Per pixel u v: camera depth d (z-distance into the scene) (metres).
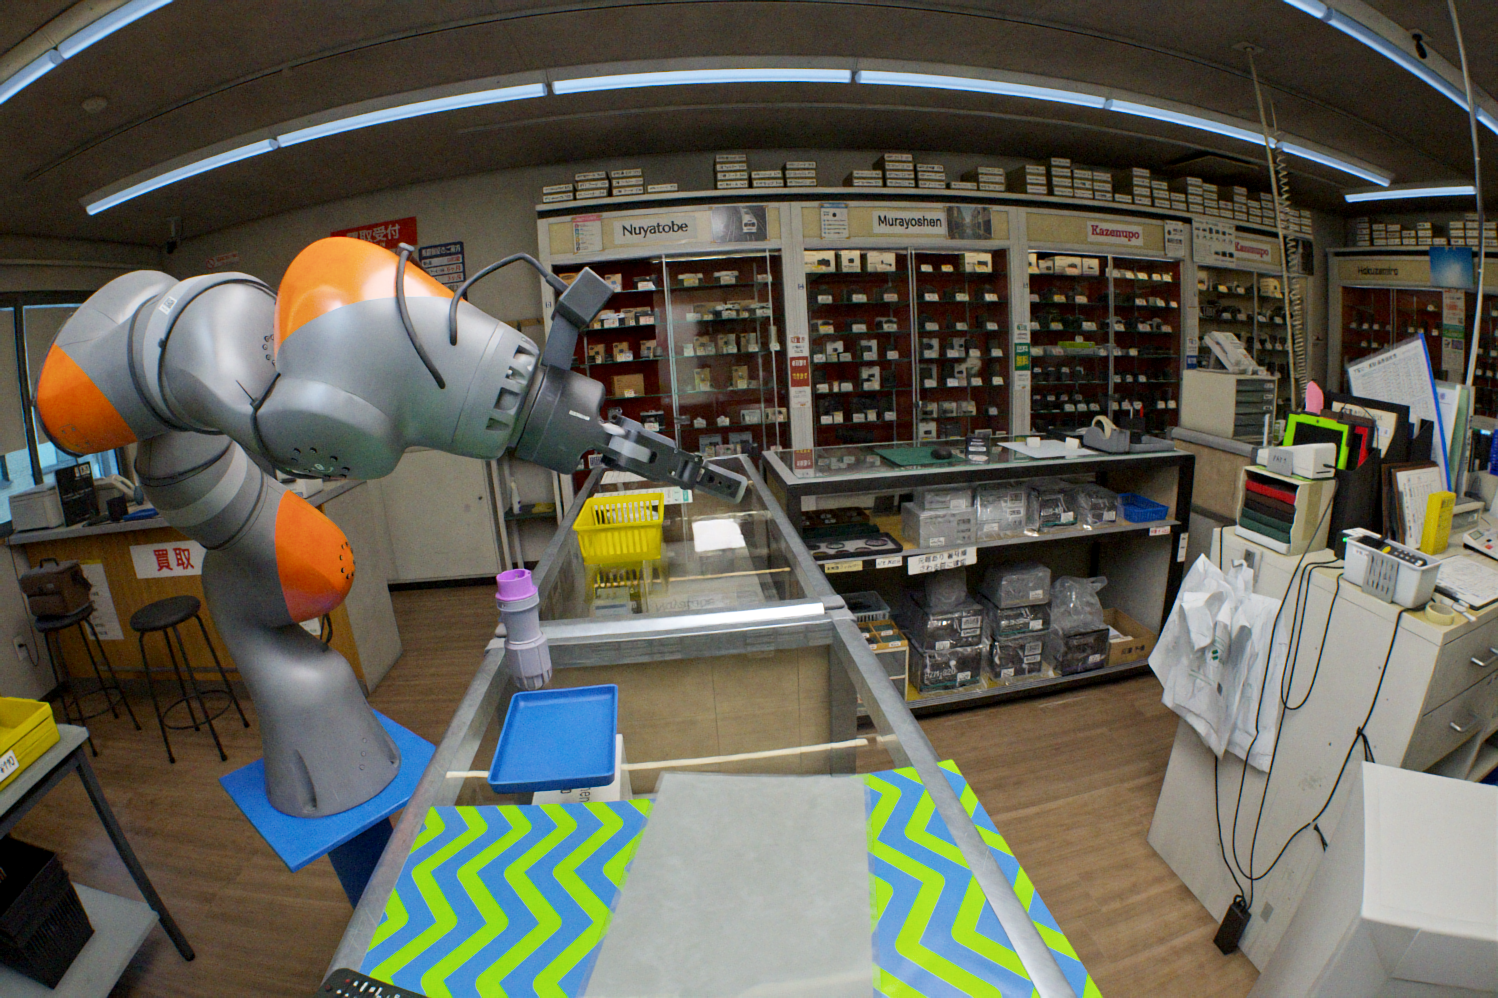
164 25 1.152
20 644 2.154
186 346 0.400
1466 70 0.825
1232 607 1.204
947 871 0.517
